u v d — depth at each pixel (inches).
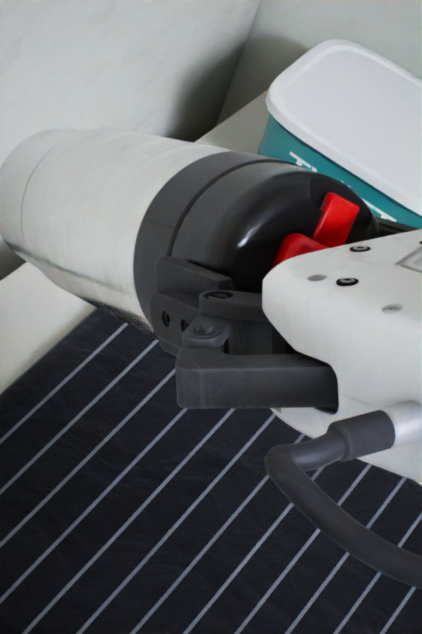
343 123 42.83
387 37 46.99
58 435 38.03
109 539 36.54
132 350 40.42
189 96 48.98
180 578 36.36
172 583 36.21
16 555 35.52
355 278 18.19
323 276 18.44
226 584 36.59
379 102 43.86
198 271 20.47
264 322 21.23
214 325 19.31
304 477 15.67
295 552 37.70
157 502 37.59
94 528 36.63
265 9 49.03
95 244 23.59
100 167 24.32
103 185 23.85
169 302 20.59
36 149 26.80
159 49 44.90
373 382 17.24
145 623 35.27
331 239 21.44
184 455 38.74
